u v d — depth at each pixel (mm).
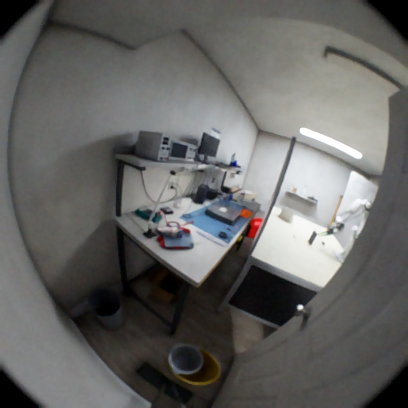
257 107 1898
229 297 1132
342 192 2491
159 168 1113
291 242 1283
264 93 1369
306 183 2950
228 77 1247
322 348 213
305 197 2796
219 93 1330
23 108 196
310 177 2874
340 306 273
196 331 999
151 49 538
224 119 1656
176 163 840
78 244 692
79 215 661
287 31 359
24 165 305
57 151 440
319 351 214
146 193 1053
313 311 402
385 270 158
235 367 622
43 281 461
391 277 125
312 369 169
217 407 286
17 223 310
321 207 2838
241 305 1139
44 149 375
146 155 749
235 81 1300
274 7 121
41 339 97
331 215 2720
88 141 566
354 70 311
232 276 1801
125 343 705
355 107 673
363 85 381
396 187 180
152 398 329
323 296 399
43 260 472
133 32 312
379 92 300
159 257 664
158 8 183
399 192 166
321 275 831
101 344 603
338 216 1229
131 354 634
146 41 400
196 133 1322
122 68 496
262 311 1086
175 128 1069
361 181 1704
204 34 603
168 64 699
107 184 773
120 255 951
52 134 383
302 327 397
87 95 439
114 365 487
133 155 794
